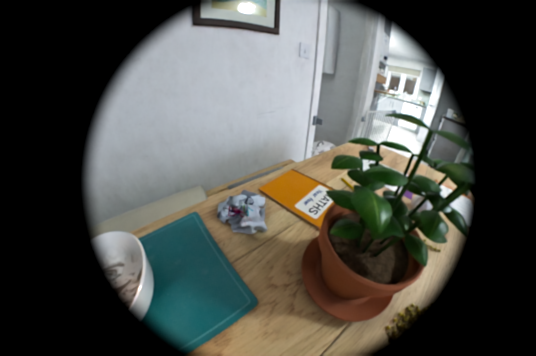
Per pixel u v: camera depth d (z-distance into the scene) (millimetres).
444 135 63
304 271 198
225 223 285
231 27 509
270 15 560
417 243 94
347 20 1312
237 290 184
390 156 572
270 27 587
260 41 620
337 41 1525
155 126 534
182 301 162
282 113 925
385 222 79
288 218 301
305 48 770
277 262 227
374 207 83
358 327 147
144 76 420
